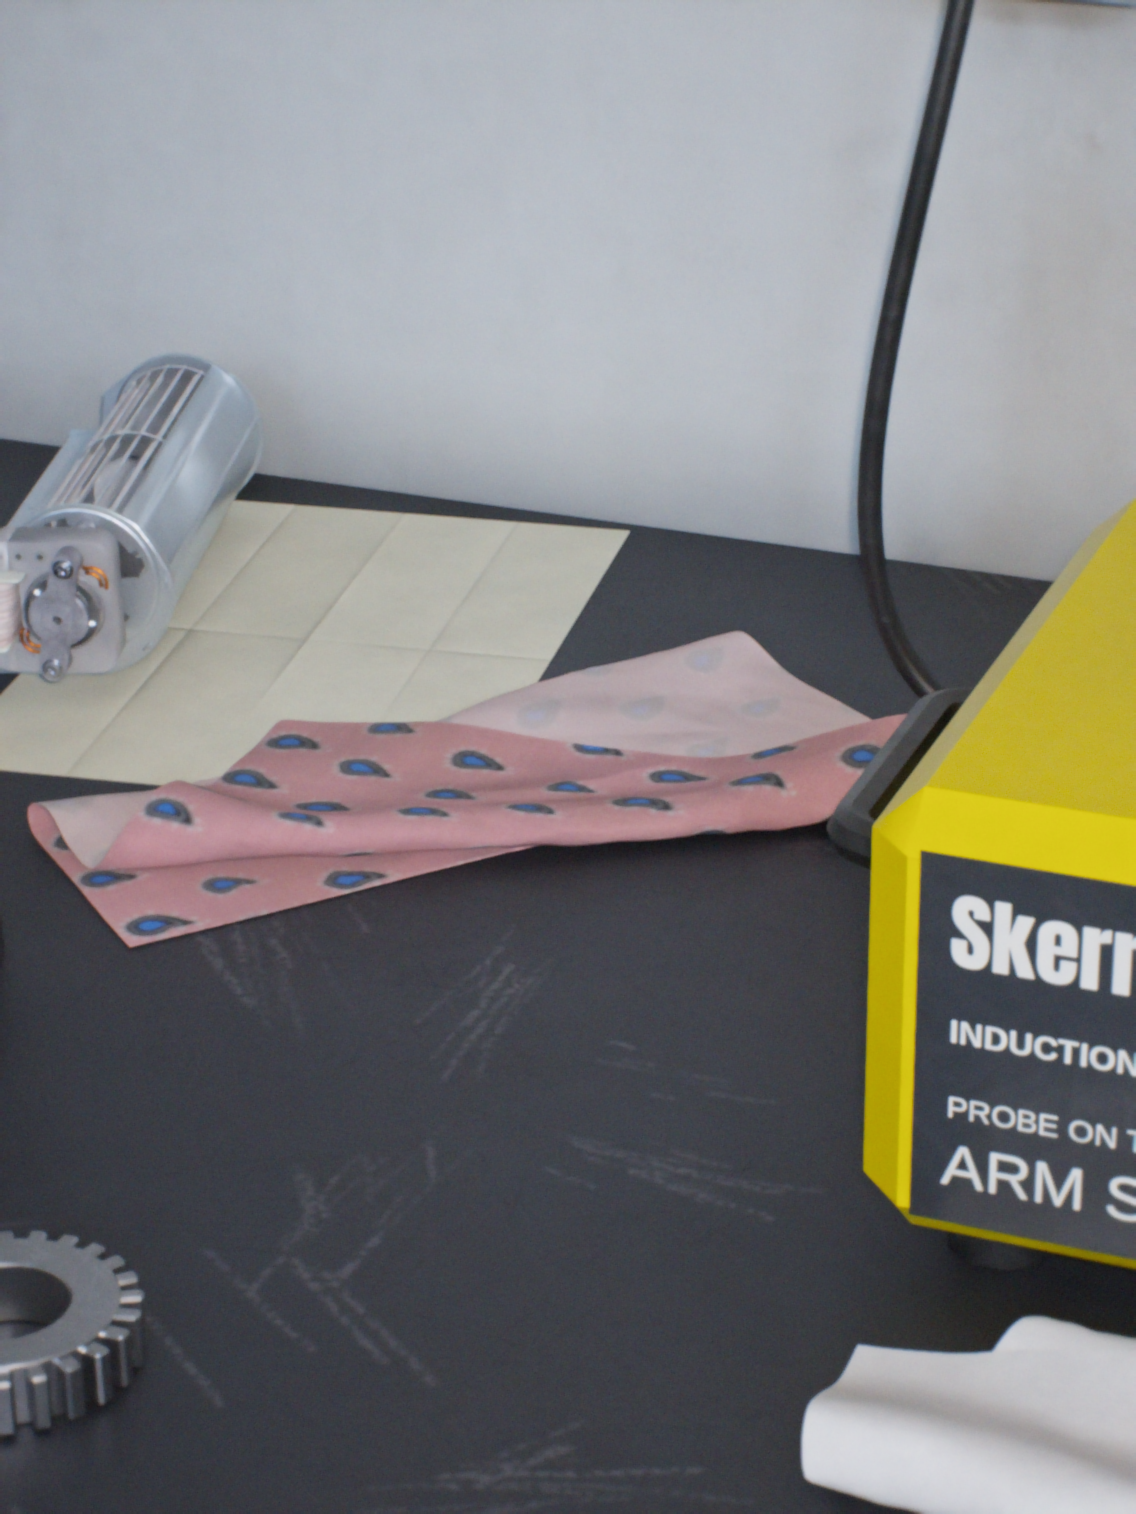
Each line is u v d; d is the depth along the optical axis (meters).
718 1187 0.900
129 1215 0.892
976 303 1.234
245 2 1.294
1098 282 1.214
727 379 1.281
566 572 1.269
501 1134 0.925
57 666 1.151
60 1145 0.922
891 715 1.156
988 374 1.243
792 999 0.987
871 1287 0.859
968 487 1.262
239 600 1.249
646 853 1.069
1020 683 0.865
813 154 1.235
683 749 1.130
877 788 0.906
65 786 1.116
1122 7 1.174
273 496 1.341
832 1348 0.836
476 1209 0.892
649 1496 0.786
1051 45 1.188
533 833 1.061
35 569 1.149
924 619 1.227
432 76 1.277
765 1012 0.981
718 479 1.298
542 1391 0.822
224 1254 0.875
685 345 1.282
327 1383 0.826
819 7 1.213
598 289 1.286
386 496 1.339
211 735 1.148
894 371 1.100
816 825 1.085
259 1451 0.803
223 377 1.298
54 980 1.002
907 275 1.083
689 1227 0.884
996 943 0.808
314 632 1.223
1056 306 1.223
